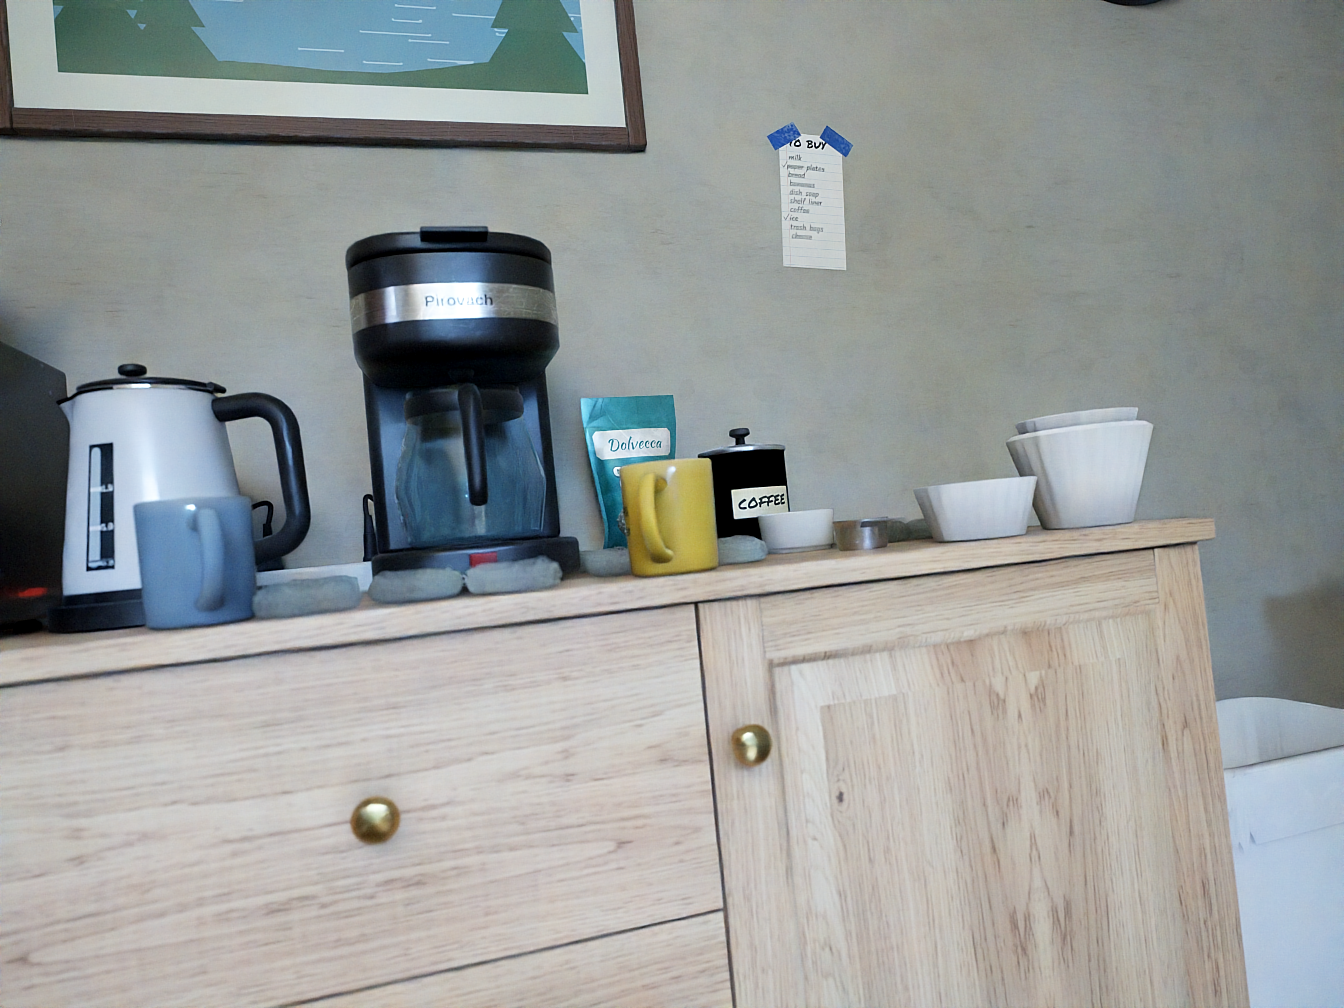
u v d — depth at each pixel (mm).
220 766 635
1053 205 1419
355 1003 650
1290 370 1533
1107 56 1464
